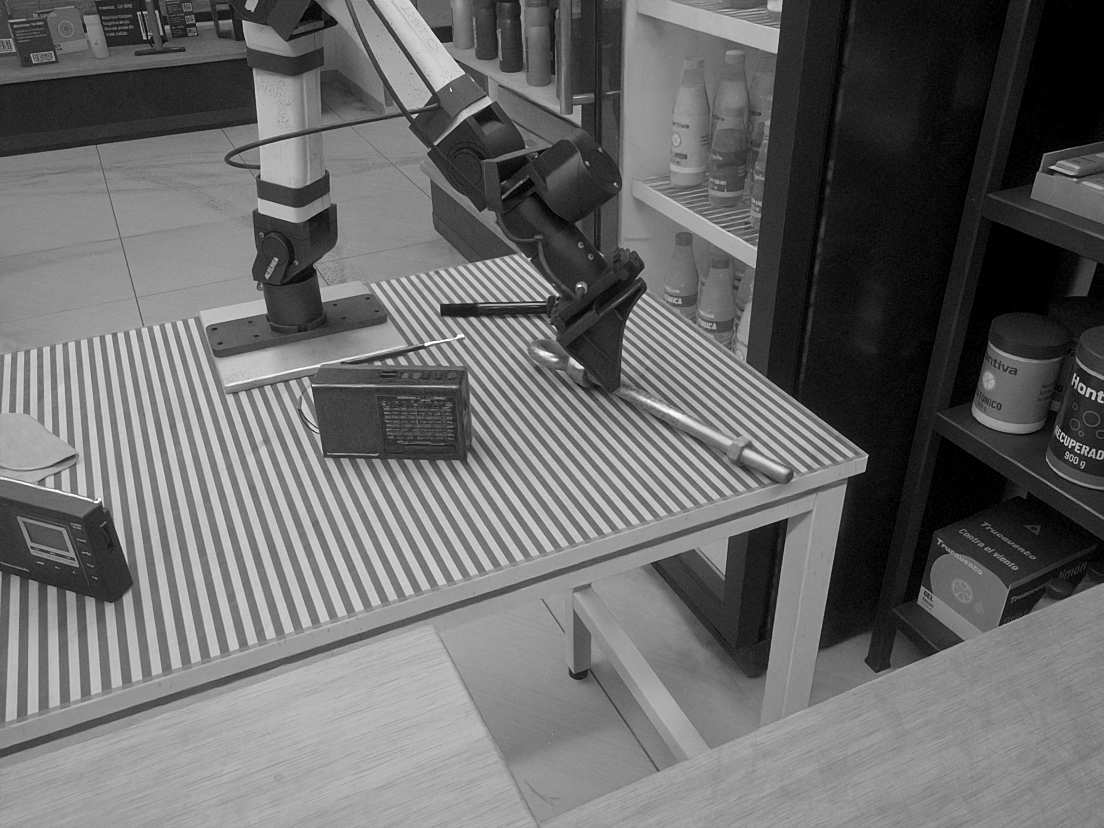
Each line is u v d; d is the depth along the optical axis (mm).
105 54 4747
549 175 886
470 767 330
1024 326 1364
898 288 1399
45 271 3431
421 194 4034
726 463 895
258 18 891
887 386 1494
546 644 1837
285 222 1015
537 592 820
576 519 830
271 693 360
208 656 705
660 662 1792
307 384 1040
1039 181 1242
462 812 315
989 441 1389
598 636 1573
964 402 1598
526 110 3353
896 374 1490
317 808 318
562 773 1592
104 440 955
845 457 899
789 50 1158
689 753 1356
